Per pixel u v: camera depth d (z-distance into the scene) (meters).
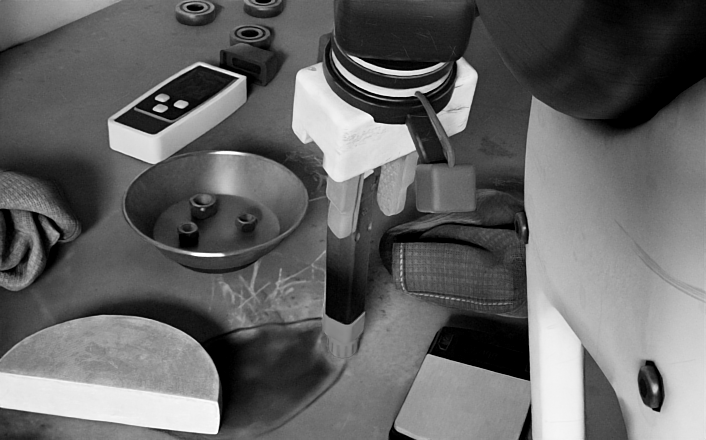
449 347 0.710
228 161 0.842
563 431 0.180
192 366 0.662
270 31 1.113
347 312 0.695
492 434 0.647
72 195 0.842
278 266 0.797
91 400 0.642
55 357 0.651
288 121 0.968
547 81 0.127
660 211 0.116
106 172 0.873
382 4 0.508
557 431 0.180
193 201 0.810
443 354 0.704
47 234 0.752
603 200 0.134
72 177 0.862
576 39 0.113
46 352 0.654
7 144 0.891
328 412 0.681
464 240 0.797
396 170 0.635
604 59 0.111
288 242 0.822
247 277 0.782
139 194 0.797
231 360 0.710
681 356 0.118
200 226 0.805
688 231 0.113
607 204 0.133
